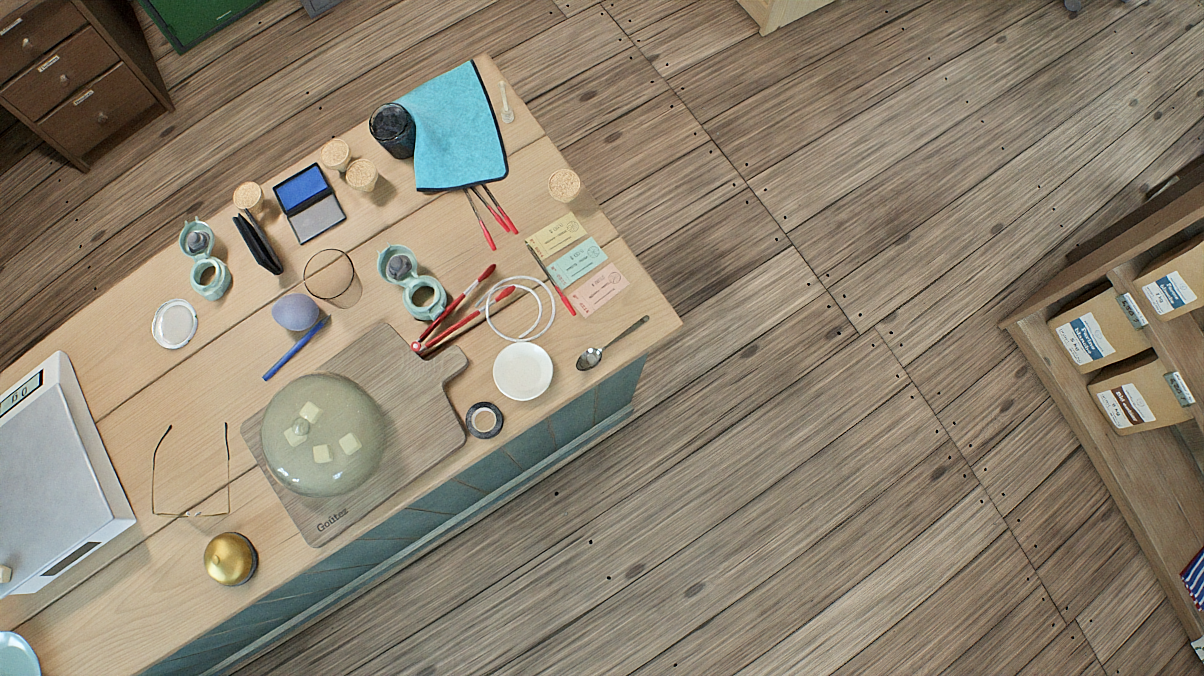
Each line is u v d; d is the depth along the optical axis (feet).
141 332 3.816
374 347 3.749
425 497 4.504
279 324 3.730
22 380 3.592
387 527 4.650
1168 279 4.752
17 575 3.177
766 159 7.420
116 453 3.659
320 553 3.573
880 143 7.497
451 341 3.833
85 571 3.504
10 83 5.670
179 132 7.439
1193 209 4.216
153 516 3.588
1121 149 7.599
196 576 3.525
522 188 4.031
